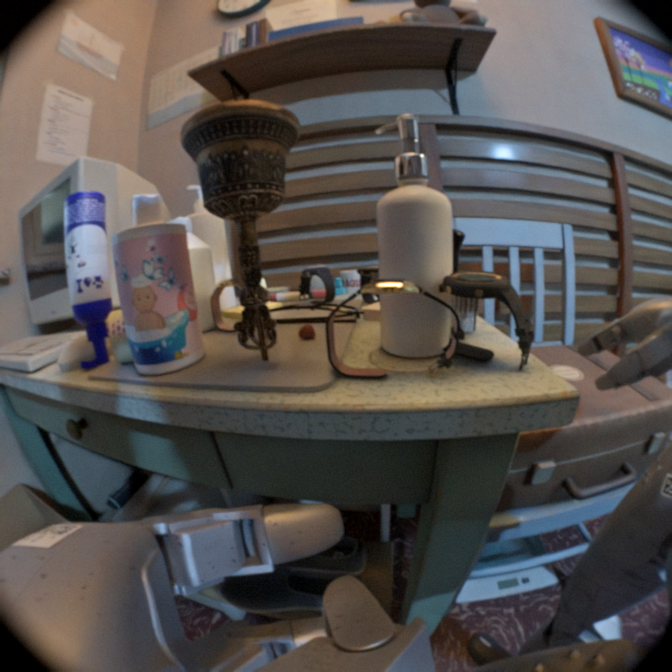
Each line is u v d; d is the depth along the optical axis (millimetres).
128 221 465
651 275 620
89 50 389
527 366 172
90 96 487
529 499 311
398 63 582
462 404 141
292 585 405
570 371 406
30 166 378
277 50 493
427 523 219
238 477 240
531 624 346
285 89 682
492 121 596
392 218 184
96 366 242
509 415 137
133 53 573
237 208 163
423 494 216
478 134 654
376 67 608
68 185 318
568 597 168
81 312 211
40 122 355
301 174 770
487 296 160
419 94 640
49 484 401
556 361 456
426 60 554
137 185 479
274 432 161
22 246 378
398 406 147
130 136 735
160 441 243
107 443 269
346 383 178
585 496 254
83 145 540
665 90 357
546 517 297
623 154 517
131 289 176
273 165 159
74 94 424
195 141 138
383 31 438
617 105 482
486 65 561
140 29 539
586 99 515
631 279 621
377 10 537
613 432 263
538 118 592
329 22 436
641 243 630
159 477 551
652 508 106
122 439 258
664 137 455
